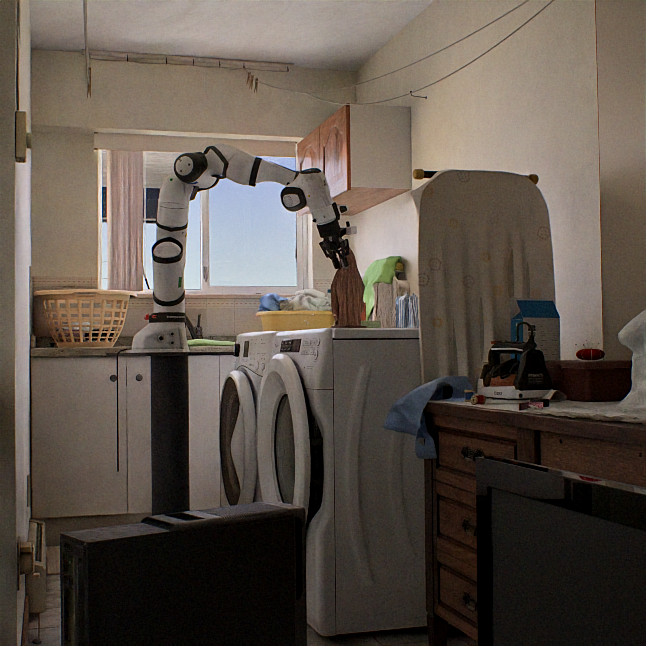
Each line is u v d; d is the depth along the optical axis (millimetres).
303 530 2526
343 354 3003
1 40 2429
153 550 2253
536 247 3138
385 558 3022
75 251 5088
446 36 4161
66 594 2245
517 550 1571
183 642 2295
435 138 4286
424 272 3022
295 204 3283
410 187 4558
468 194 3089
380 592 3015
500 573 1627
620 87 2835
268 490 3465
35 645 2958
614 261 2873
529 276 3126
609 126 2893
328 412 2984
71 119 4954
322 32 4719
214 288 5390
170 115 5094
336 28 4662
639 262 2750
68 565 2237
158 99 5079
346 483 2992
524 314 2898
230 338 5280
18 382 2718
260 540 2439
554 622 1461
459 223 3069
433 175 3097
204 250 5380
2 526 2398
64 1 4245
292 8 4379
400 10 4419
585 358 2716
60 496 4452
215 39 4806
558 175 3256
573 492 1399
